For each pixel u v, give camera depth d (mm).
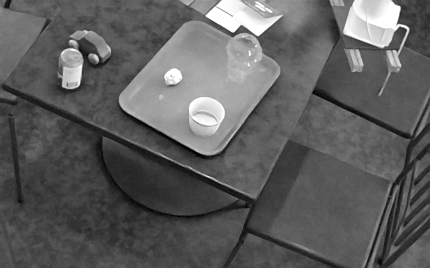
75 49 2717
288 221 2988
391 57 3018
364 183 3119
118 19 2969
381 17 2987
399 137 3880
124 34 2937
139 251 3391
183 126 2765
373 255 3010
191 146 2705
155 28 2971
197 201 3524
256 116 2833
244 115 2803
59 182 3502
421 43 4214
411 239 2681
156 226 3460
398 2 4343
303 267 3458
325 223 3006
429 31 4267
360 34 3019
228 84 2882
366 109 3304
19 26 3273
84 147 3608
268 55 2981
